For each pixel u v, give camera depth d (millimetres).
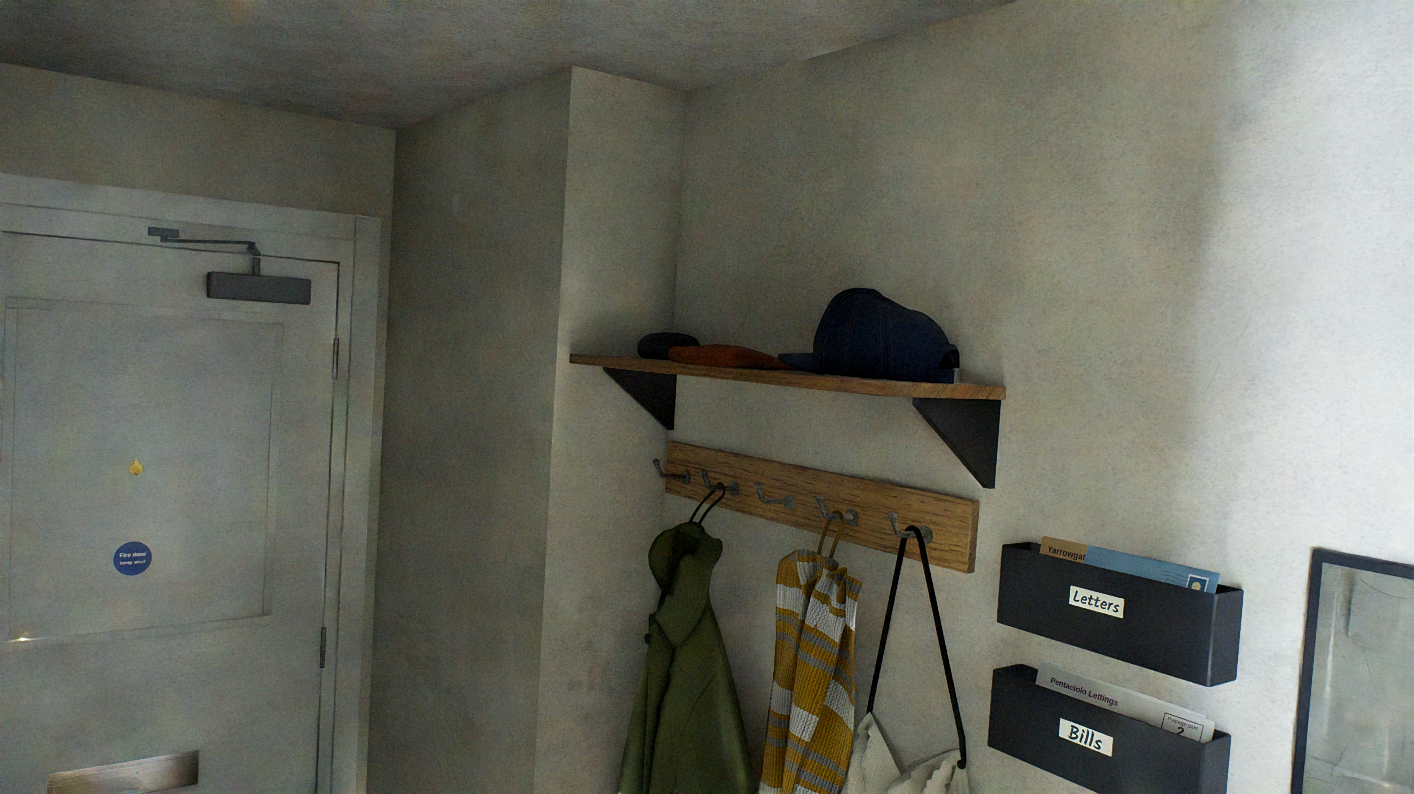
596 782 2023
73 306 2232
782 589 1639
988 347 1432
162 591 2378
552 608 1938
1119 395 1272
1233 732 1153
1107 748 1209
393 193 2611
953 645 1471
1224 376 1169
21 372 2191
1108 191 1290
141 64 2072
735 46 1699
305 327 2517
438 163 2378
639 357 1929
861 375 1347
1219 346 1174
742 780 1700
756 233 1845
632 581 2037
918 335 1347
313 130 2492
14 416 2187
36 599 2237
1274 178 1129
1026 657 1373
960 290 1474
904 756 1541
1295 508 1105
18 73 2148
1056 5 1355
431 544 2366
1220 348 1173
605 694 2020
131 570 2337
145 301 2315
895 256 1575
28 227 2177
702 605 1760
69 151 2209
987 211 1438
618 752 2047
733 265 1897
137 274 2302
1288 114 1119
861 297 1402
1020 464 1386
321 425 2556
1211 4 1189
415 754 2418
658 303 2024
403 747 2480
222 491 2436
